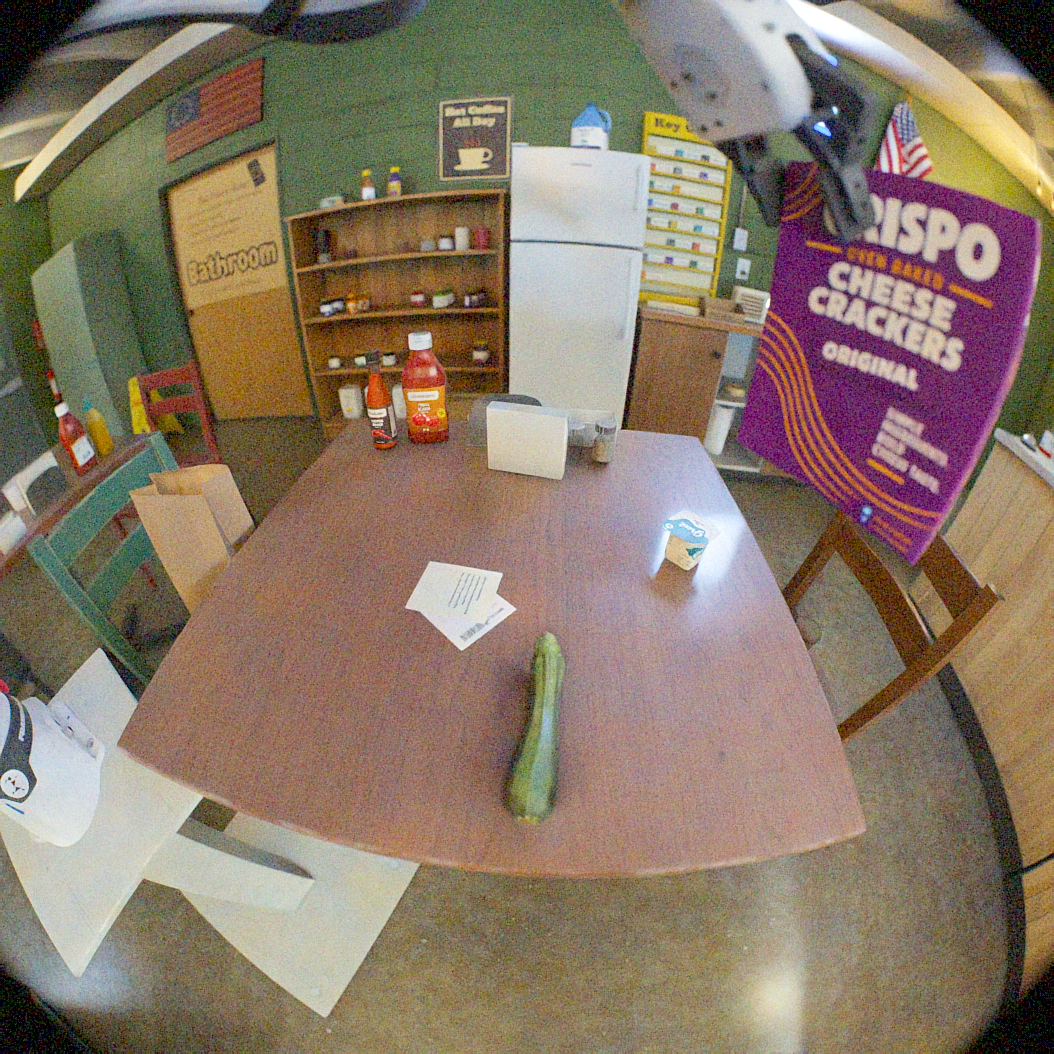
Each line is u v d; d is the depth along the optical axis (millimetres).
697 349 1669
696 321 1570
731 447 2226
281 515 572
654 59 123
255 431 2577
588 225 1310
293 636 403
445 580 478
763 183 171
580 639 418
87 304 1588
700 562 513
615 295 1480
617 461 713
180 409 1277
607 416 772
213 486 547
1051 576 597
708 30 79
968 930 324
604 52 1130
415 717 343
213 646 379
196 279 2009
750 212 1597
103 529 1667
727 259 1792
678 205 1572
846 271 161
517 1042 427
